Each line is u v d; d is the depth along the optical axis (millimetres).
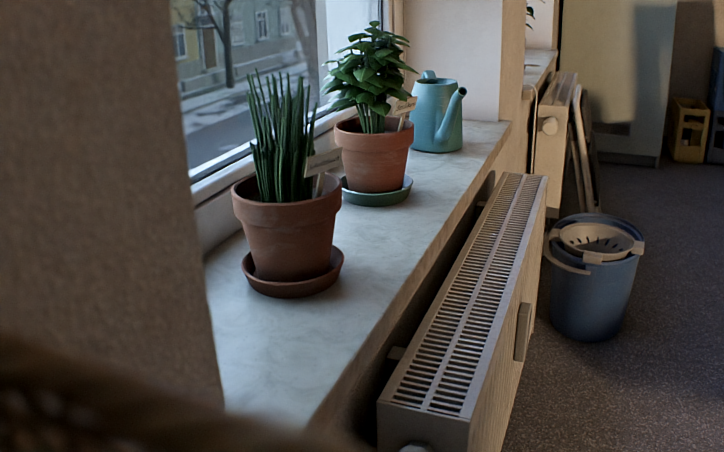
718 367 1458
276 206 579
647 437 1248
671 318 1698
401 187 897
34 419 120
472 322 735
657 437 1244
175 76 305
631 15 2791
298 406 469
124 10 263
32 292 233
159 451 102
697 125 3028
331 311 604
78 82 244
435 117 1096
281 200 612
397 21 1306
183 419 97
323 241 626
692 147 3079
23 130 220
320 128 1017
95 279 268
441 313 761
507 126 1308
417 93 1105
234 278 676
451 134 1067
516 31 1495
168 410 100
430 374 640
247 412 98
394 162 854
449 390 613
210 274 686
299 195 615
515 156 1734
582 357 1548
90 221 261
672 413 1313
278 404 471
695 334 1610
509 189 1180
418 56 1368
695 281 1898
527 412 1359
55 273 244
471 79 1341
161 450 102
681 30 3181
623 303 1591
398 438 607
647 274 1962
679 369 1467
